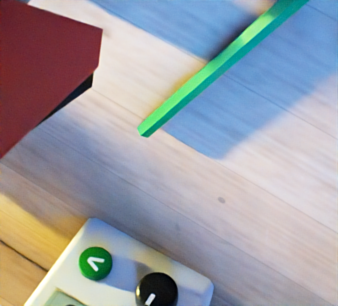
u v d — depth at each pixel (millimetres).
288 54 285
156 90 335
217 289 416
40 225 469
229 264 395
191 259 410
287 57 286
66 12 330
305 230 347
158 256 419
